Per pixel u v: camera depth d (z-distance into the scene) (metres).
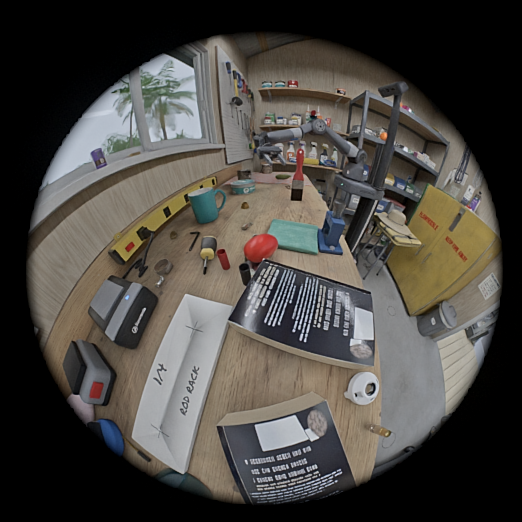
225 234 0.323
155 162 0.269
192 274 0.238
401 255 1.085
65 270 0.085
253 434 0.059
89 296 0.138
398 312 0.956
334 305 0.141
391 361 0.669
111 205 0.181
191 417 0.079
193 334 0.152
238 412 0.096
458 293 0.440
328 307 0.140
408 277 0.958
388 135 0.318
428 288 0.673
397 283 1.152
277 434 0.058
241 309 0.142
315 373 0.127
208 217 0.356
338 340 0.113
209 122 0.453
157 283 0.209
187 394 0.099
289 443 0.051
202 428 0.077
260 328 0.128
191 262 0.260
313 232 0.288
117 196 0.190
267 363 0.140
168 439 0.051
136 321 0.139
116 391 0.075
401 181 0.870
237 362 0.140
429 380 0.390
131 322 0.129
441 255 0.539
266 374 0.130
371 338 0.109
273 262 0.192
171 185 0.375
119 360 0.112
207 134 0.495
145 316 0.158
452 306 0.445
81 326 0.106
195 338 0.148
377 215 0.952
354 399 0.085
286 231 0.290
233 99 0.443
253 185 0.534
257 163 1.356
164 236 0.343
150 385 0.095
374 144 0.827
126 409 0.063
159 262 0.252
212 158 0.578
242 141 0.858
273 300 0.149
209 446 0.061
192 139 0.412
